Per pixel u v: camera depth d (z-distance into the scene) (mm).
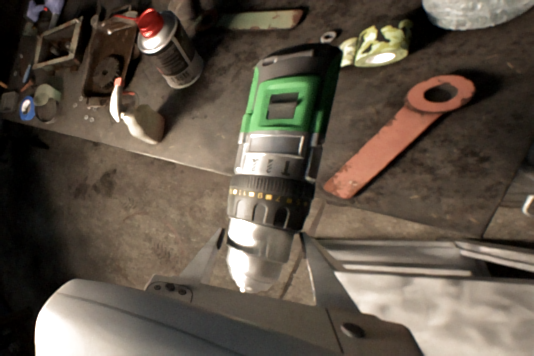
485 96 337
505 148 322
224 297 124
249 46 549
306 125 169
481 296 345
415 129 368
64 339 52
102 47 873
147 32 483
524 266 512
